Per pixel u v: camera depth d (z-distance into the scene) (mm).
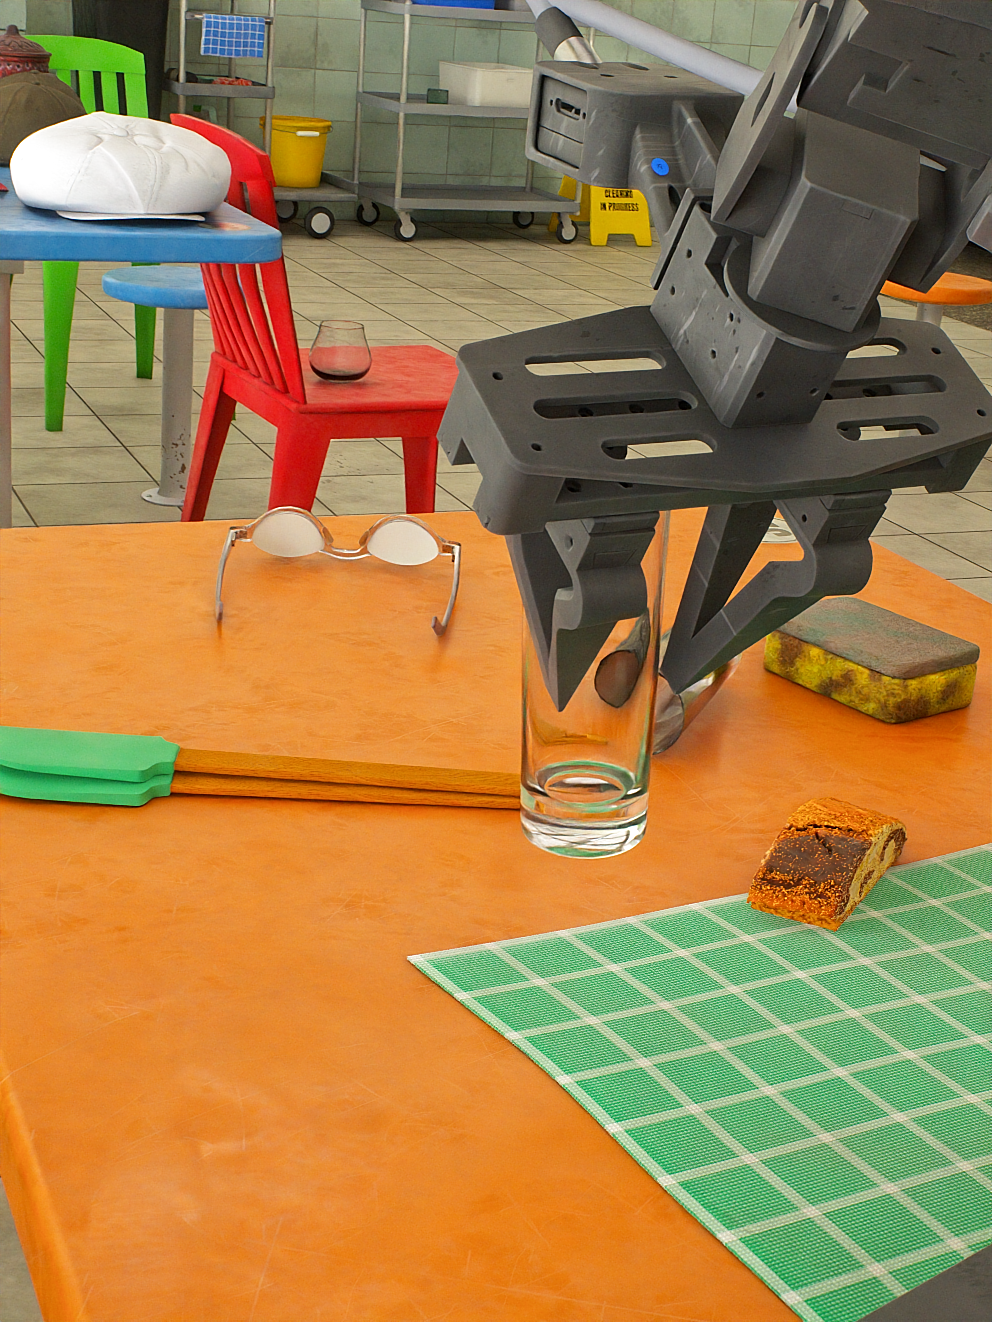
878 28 393
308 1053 649
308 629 1047
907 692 973
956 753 948
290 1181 581
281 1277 539
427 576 1152
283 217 8053
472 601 1114
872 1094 649
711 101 518
